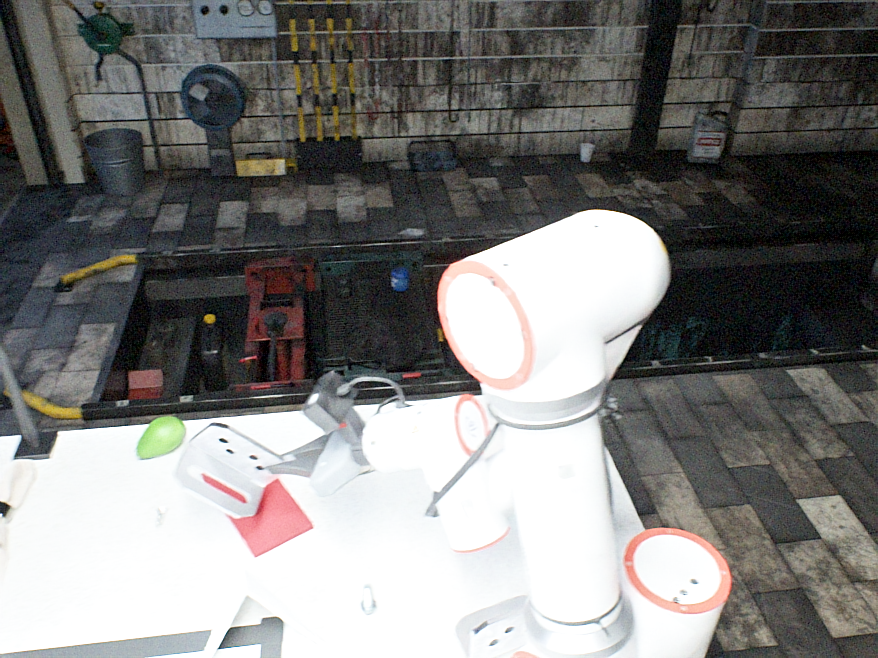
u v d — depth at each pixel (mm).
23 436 1321
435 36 4030
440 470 950
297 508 1204
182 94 3917
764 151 4550
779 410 2678
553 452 690
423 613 1066
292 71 4028
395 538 1171
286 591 1091
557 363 647
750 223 3738
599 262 659
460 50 4089
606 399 692
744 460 2474
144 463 1290
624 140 4515
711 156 4415
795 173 4353
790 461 2474
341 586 1100
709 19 4182
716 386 2780
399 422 974
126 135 4039
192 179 4143
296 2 3843
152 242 3571
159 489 1244
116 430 1355
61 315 3072
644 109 4359
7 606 1063
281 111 4119
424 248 3552
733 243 3752
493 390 685
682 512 2291
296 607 1070
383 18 3943
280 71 4020
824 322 3847
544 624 781
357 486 1257
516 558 1145
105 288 3241
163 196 3967
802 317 4010
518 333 621
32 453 1288
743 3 4159
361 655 1013
